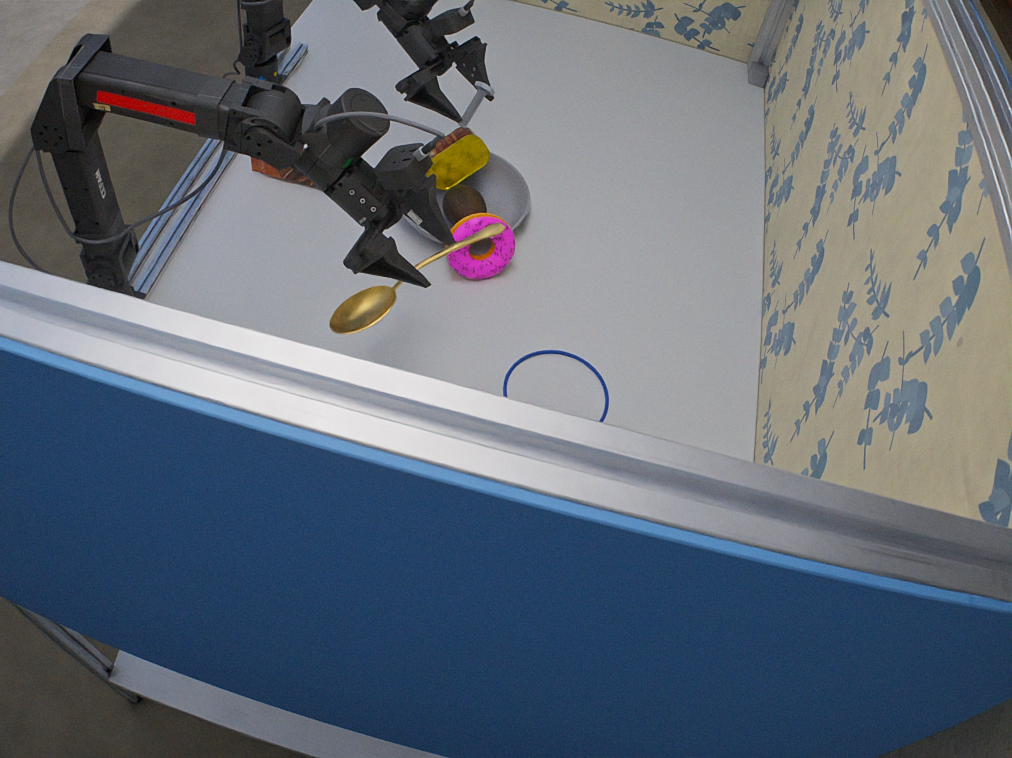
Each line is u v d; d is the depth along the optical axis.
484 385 1.182
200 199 1.287
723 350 1.270
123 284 1.058
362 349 1.190
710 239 1.400
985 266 0.613
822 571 0.325
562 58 1.642
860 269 0.919
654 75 1.652
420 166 0.850
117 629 0.795
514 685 0.558
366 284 1.255
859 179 0.981
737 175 1.507
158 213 1.022
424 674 0.589
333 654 0.606
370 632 0.530
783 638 0.388
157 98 0.801
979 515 0.539
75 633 1.214
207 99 0.810
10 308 0.357
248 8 1.287
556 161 1.459
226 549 0.466
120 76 0.790
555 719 0.619
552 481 0.334
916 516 0.344
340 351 1.184
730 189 1.481
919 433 0.677
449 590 0.428
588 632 0.434
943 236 0.708
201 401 0.334
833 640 0.379
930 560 0.333
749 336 1.292
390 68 1.557
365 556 0.416
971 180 0.662
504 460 0.337
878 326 0.829
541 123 1.513
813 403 0.979
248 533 0.433
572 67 1.628
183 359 0.354
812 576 0.327
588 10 1.726
